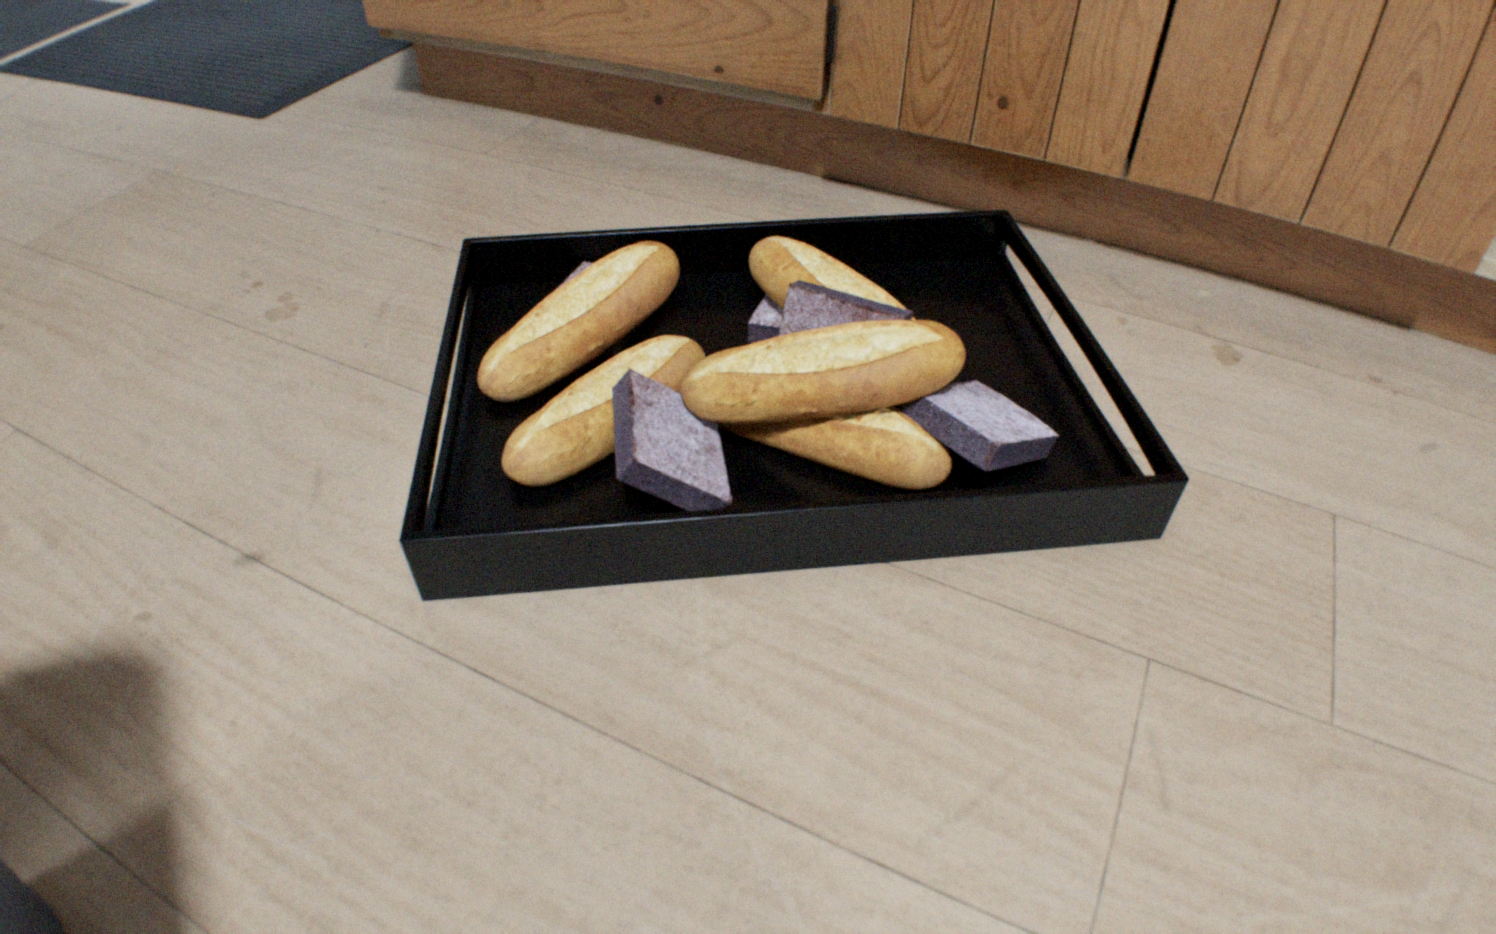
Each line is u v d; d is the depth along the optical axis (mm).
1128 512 575
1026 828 455
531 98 1095
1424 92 614
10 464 654
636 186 968
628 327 699
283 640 539
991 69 764
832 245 814
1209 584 570
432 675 522
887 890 433
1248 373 732
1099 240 884
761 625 548
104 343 768
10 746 480
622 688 516
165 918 416
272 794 467
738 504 608
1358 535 600
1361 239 703
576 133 1069
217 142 1079
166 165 1036
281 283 833
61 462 655
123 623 546
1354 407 701
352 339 765
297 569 580
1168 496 568
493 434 660
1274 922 415
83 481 640
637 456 555
